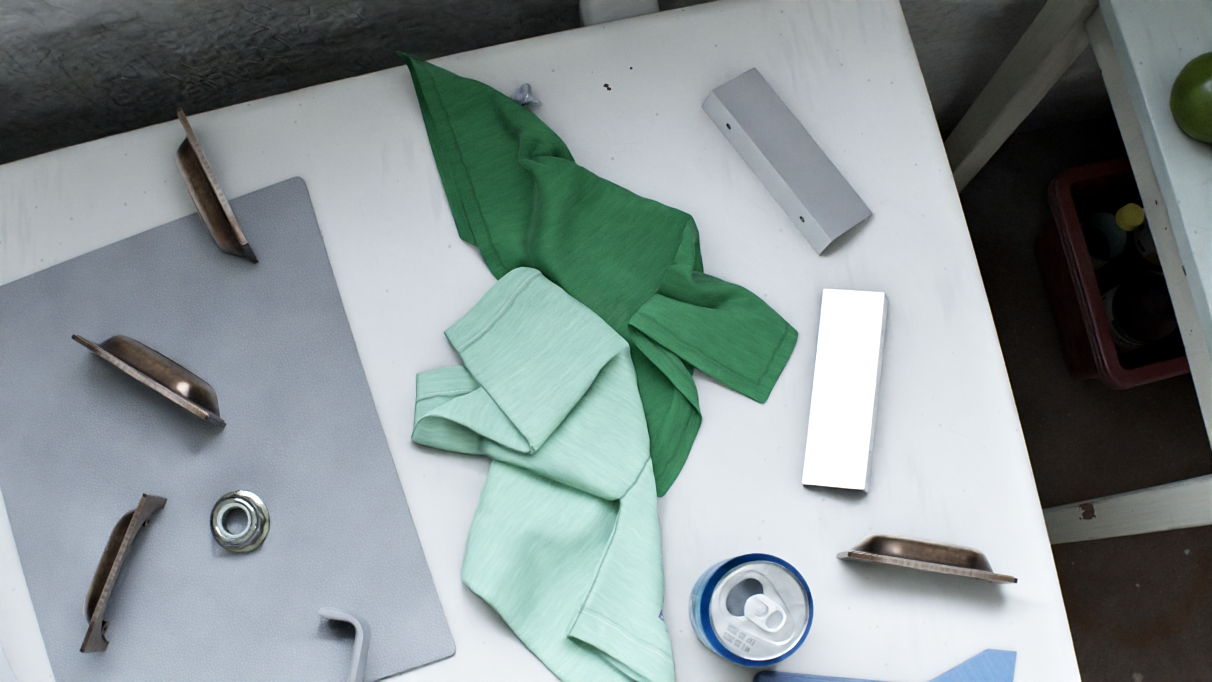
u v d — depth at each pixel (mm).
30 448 859
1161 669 1656
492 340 859
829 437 845
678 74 903
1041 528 849
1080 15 1144
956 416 860
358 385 864
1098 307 1519
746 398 864
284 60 1081
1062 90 1629
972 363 866
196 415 862
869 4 912
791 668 833
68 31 935
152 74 1043
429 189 891
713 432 860
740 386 862
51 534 848
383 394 867
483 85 892
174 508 851
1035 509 851
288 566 844
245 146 898
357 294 878
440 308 876
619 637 819
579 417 845
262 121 901
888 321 872
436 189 890
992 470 854
